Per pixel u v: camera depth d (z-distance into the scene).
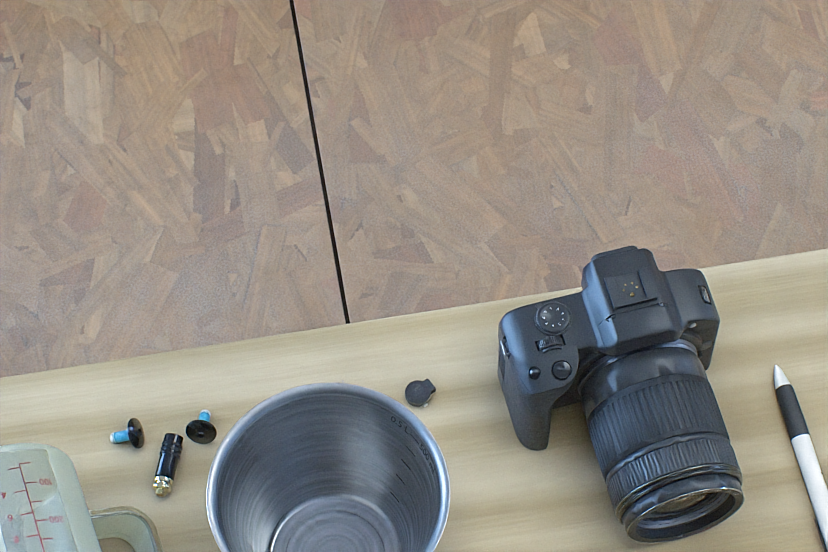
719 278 1.306
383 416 1.185
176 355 1.290
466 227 2.189
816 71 2.262
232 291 2.162
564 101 2.250
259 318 2.149
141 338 2.142
